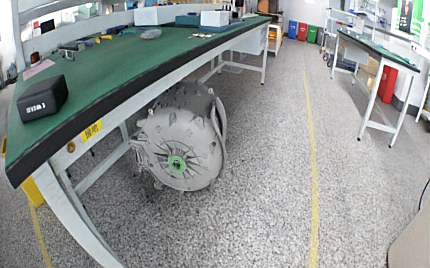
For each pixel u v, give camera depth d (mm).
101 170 763
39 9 357
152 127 743
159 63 341
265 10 3582
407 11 1507
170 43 500
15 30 248
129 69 306
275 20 3550
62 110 165
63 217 146
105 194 814
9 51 1762
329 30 5750
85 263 421
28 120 120
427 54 710
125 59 363
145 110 1685
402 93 1727
